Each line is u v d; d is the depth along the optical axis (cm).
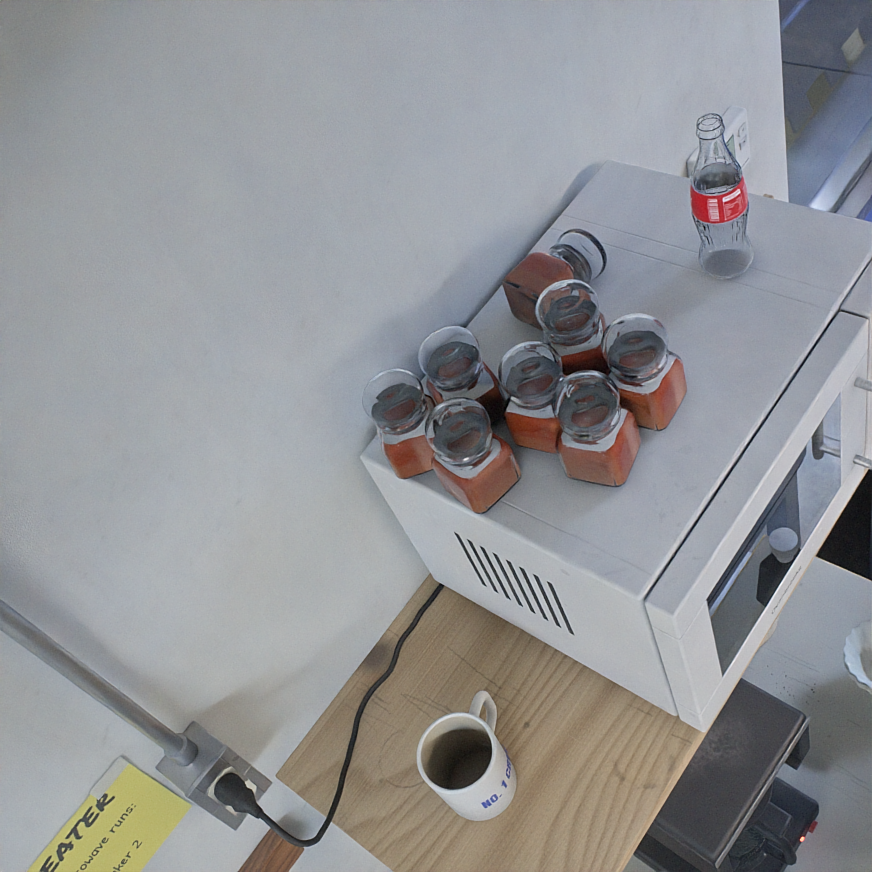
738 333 98.6
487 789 100.2
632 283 106.4
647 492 91.2
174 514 90.3
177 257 80.9
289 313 92.3
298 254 90.6
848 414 101.2
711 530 87.4
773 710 121.2
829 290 98.4
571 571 90.5
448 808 107.8
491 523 94.4
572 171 118.2
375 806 110.2
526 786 106.7
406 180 97.7
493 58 100.9
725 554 88.0
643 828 101.2
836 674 155.8
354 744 114.8
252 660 105.7
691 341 99.7
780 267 101.8
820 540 110.2
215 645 100.5
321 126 87.3
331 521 107.4
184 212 79.9
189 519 91.9
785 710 120.8
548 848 102.4
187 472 89.7
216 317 86.1
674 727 105.7
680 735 105.1
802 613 162.8
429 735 103.4
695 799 117.9
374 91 90.5
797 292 99.4
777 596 105.2
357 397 103.5
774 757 118.1
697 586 85.4
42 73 67.6
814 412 92.7
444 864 104.5
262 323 90.2
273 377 93.6
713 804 117.0
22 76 66.7
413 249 102.0
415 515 107.0
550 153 113.7
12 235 70.0
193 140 78.2
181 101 76.3
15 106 67.1
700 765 120.0
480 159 104.9
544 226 117.8
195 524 92.7
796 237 103.5
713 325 100.0
